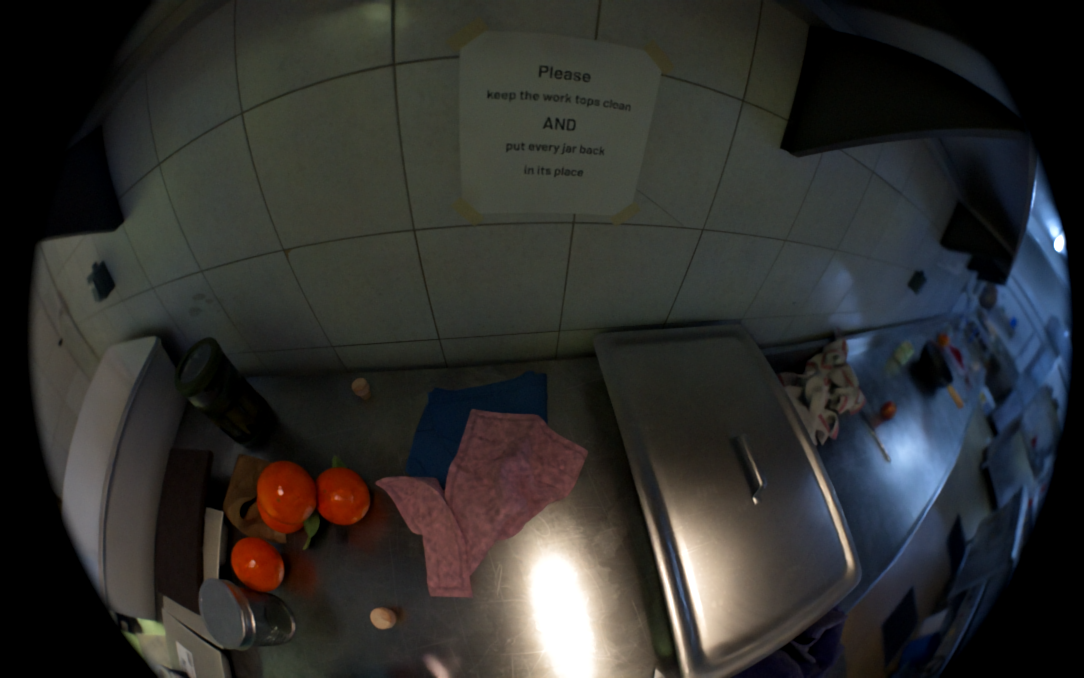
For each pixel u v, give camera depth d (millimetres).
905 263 556
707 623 215
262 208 269
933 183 331
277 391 439
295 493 237
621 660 229
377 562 292
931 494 393
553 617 272
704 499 324
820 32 165
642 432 392
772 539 278
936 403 652
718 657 183
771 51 215
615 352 487
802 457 358
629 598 289
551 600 288
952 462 435
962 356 933
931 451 503
